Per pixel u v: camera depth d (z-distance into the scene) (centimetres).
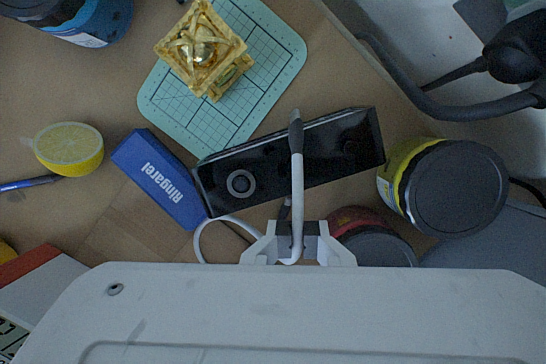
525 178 34.7
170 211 30.9
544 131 25.4
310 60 30.0
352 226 28.0
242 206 25.2
